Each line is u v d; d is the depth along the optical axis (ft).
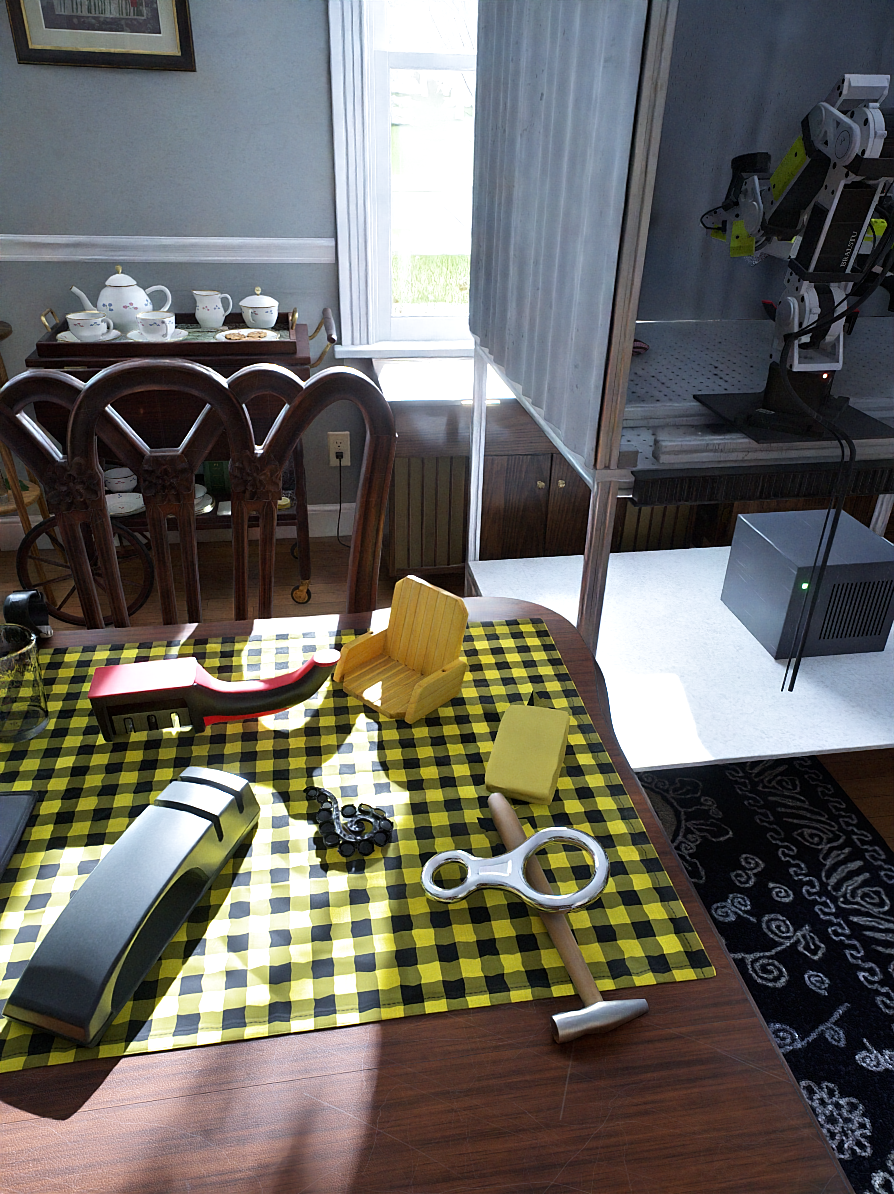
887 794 6.165
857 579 6.032
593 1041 1.735
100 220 7.814
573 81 3.955
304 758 2.449
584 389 4.075
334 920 1.969
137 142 7.572
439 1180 1.509
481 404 6.857
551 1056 1.706
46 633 2.880
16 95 7.288
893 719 5.687
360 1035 1.734
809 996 4.731
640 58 3.267
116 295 7.252
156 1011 1.768
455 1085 1.651
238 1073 1.663
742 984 1.938
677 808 5.961
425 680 2.592
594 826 2.244
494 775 2.339
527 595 7.009
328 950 1.900
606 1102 1.631
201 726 2.496
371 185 8.012
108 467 8.897
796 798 6.080
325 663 2.501
